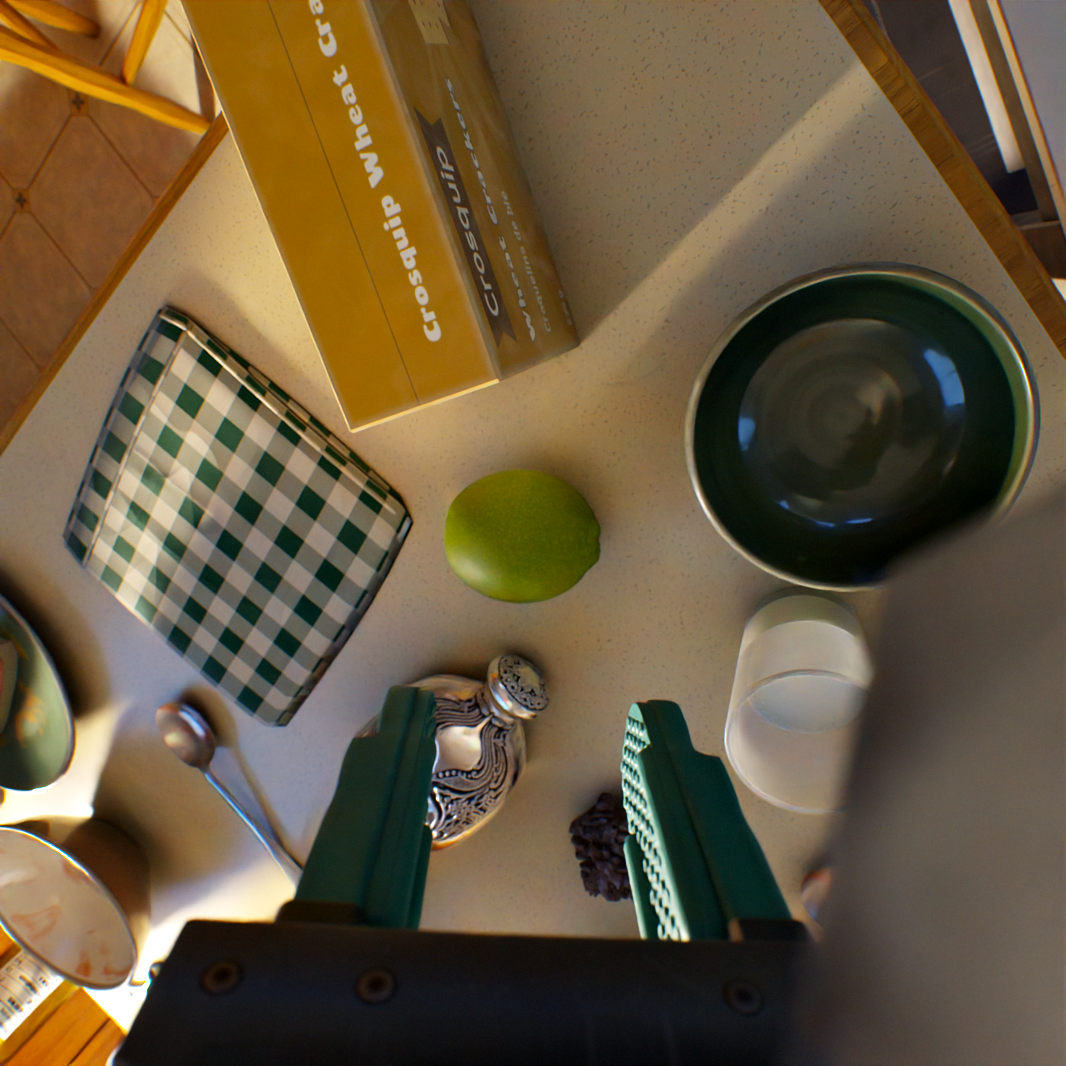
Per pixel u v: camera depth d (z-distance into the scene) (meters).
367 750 0.141
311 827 0.487
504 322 0.241
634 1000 0.082
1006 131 0.634
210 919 0.089
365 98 0.210
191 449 0.404
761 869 0.117
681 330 0.311
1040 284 0.266
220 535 0.419
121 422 0.414
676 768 0.143
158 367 0.393
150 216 0.370
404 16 0.223
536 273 0.287
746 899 0.110
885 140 0.266
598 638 0.373
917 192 0.268
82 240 1.269
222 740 0.485
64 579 0.479
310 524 0.397
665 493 0.337
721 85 0.276
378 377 0.239
